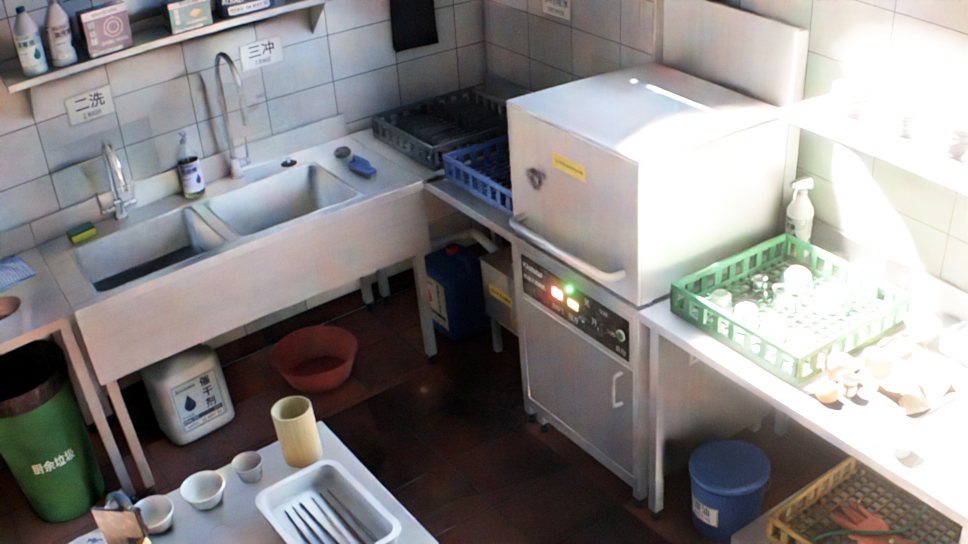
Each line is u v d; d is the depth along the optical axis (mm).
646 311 2920
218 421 3715
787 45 2883
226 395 3708
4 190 3027
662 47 3293
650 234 2792
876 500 3246
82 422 3240
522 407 3909
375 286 4453
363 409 3864
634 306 2941
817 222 3205
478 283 4156
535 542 3331
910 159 2492
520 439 3754
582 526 3400
